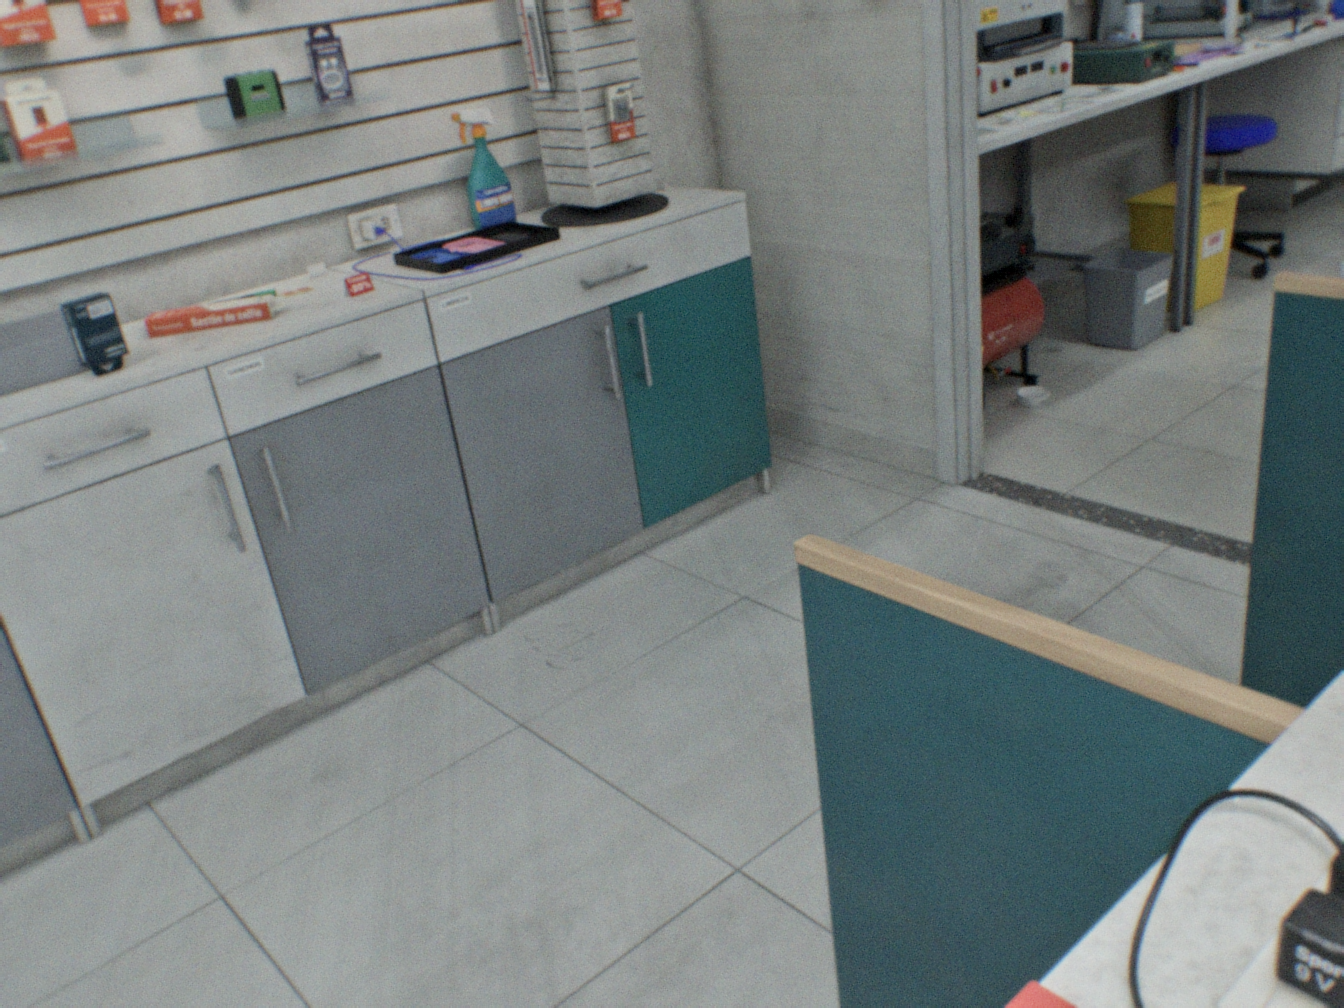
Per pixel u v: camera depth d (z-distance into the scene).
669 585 2.720
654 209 2.664
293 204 2.480
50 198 2.182
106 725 2.080
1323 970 0.471
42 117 2.074
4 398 1.957
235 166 2.384
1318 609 1.764
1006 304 3.385
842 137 2.873
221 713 2.217
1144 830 0.907
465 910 1.853
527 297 2.438
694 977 1.676
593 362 2.591
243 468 2.130
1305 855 0.568
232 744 2.299
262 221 2.447
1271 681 1.867
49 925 1.943
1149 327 3.722
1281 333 1.655
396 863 1.973
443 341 2.335
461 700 2.395
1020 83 3.231
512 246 2.465
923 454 3.052
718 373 2.848
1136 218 3.952
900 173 2.782
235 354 2.070
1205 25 3.933
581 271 2.512
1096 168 4.466
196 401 2.046
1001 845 1.037
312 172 2.490
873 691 1.092
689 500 2.887
